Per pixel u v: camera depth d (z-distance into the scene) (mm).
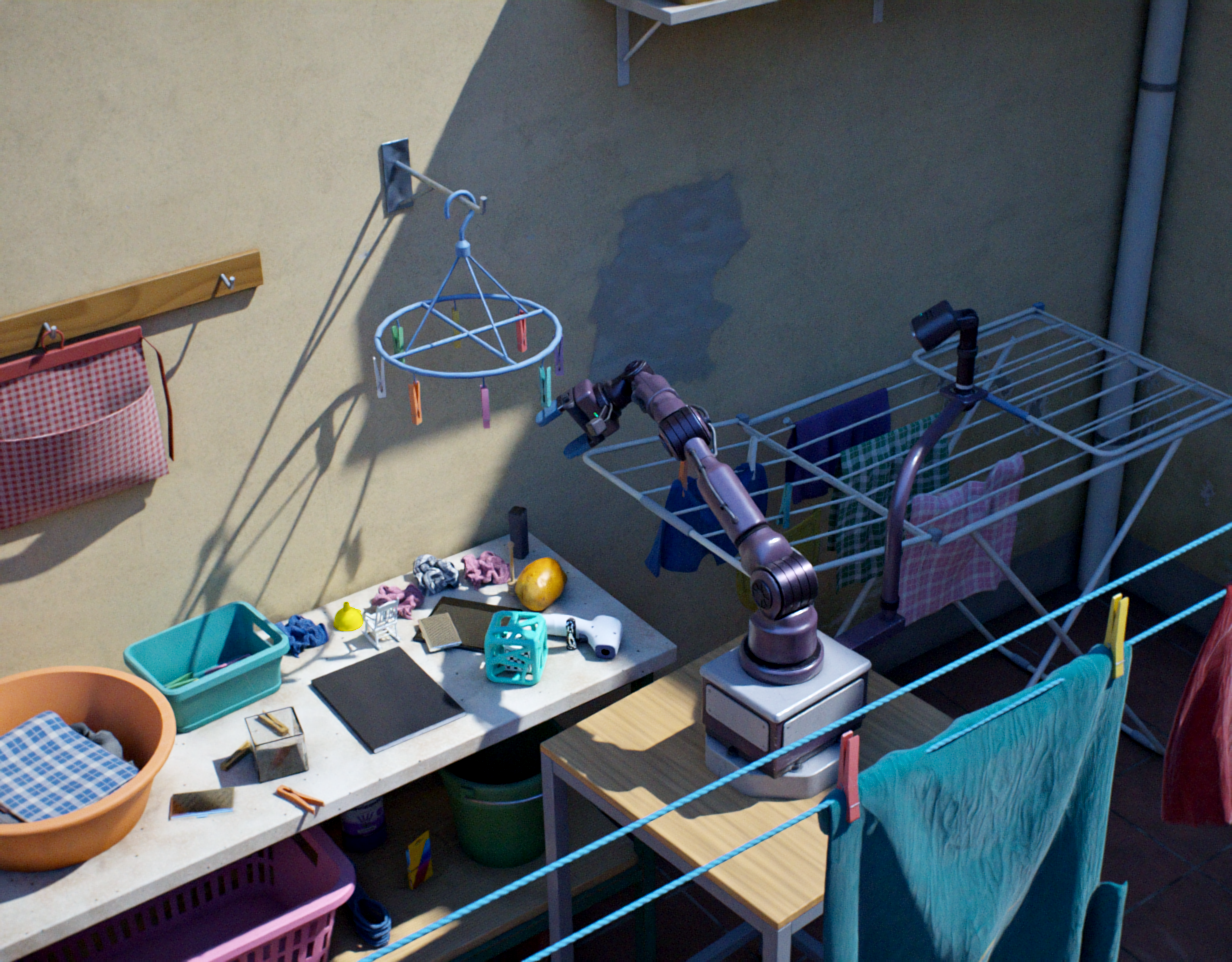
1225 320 4199
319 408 3142
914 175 3798
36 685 2918
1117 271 4302
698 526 3389
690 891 3795
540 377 2964
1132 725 4246
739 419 3623
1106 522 4607
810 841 2715
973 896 1700
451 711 3012
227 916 3292
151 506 3020
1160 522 4558
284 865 3272
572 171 3262
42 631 2992
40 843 2645
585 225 3329
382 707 3024
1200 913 3715
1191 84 4074
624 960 3630
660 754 2896
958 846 1665
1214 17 3969
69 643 3032
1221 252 4148
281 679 3112
